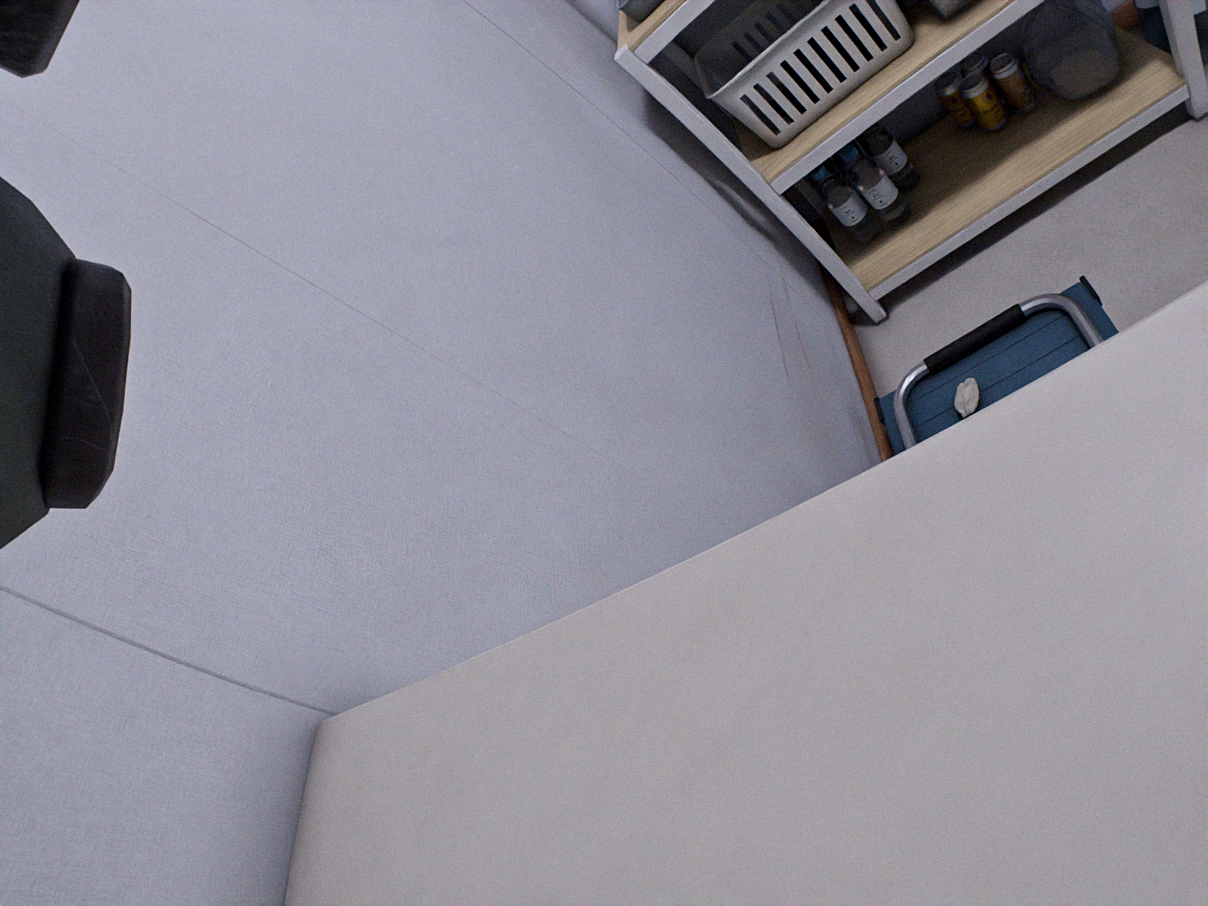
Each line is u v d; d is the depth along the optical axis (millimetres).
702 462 661
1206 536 71
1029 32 1140
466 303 515
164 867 208
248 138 422
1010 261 1143
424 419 429
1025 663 84
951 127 1281
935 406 995
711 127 1030
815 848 95
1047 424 98
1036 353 886
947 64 906
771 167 1112
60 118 312
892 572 109
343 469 367
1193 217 862
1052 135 1051
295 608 308
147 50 382
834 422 1018
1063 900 65
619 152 921
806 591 121
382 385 416
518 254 602
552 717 160
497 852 151
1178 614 70
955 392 976
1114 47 999
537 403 520
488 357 504
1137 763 66
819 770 102
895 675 100
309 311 399
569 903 126
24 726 196
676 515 584
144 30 387
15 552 220
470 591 391
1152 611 73
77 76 331
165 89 381
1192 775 61
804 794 101
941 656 95
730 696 123
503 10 900
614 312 678
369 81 564
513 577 420
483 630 384
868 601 110
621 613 159
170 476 290
